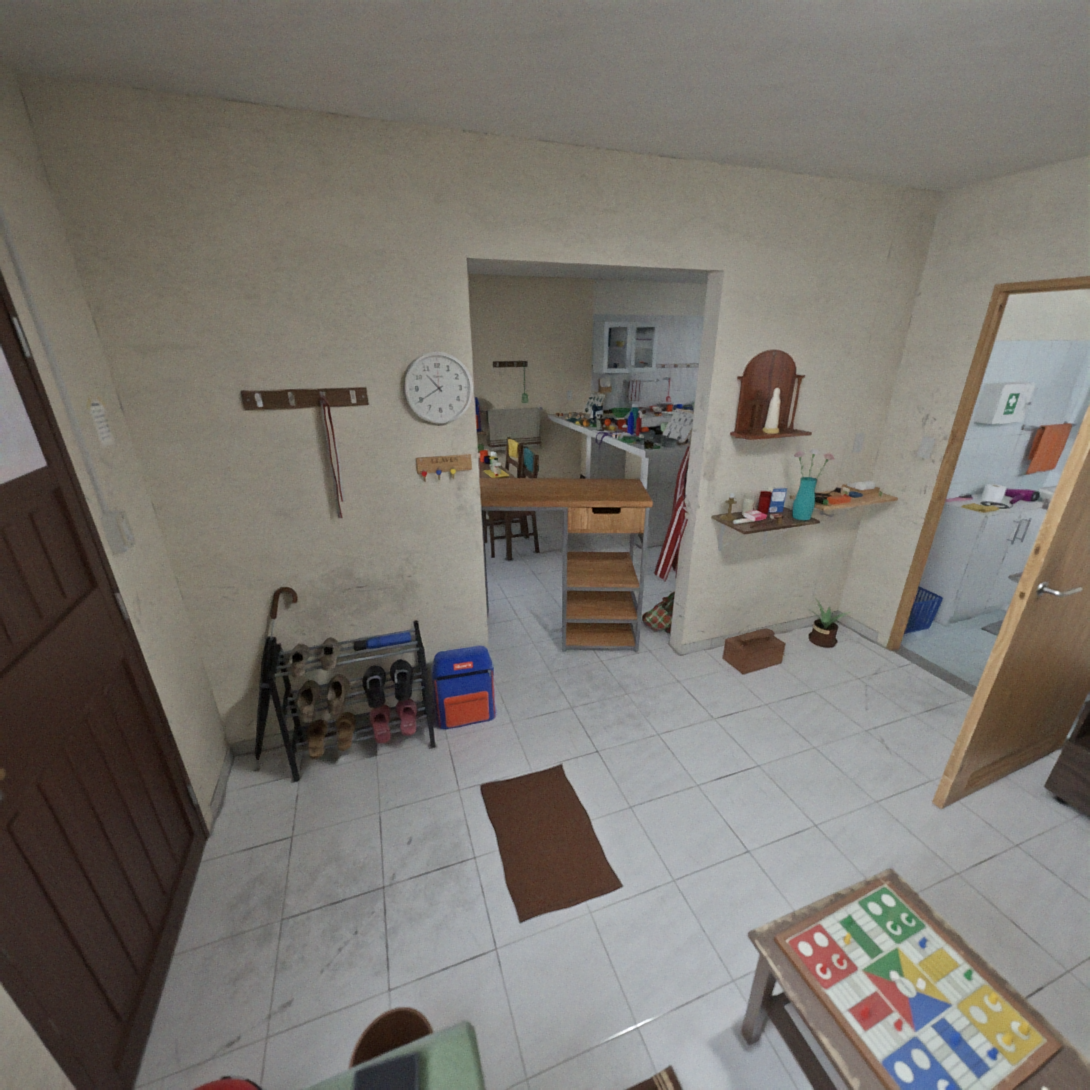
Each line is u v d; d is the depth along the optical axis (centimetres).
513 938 164.8
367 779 224.7
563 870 185.4
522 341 613.8
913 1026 109.1
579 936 165.4
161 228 163.3
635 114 168.8
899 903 133.0
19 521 121.5
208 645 215.8
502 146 186.6
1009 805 211.6
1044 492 347.3
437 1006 148.0
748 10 115.7
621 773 227.6
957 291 256.7
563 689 282.5
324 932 166.6
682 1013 146.4
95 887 129.6
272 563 212.5
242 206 168.1
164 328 172.7
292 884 181.3
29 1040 101.2
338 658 238.1
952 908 173.3
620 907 173.8
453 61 136.6
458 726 254.5
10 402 123.2
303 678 235.8
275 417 193.5
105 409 165.5
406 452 214.6
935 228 262.4
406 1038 131.5
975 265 247.9
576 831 199.8
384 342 196.8
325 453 204.0
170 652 188.1
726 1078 133.5
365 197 178.3
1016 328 310.2
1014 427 343.6
